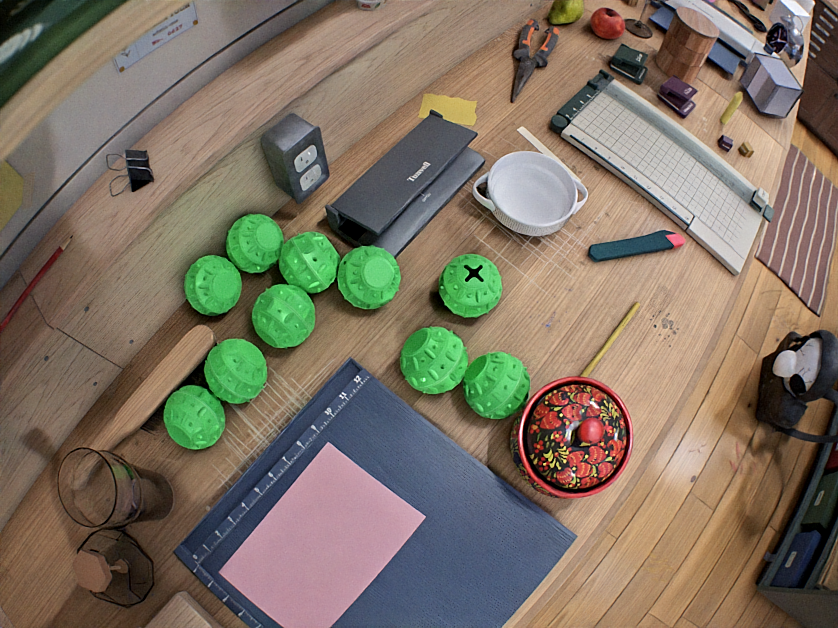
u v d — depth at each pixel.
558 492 0.467
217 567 0.497
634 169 0.708
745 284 1.658
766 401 1.407
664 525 1.336
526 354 0.614
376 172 0.647
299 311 0.563
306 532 0.519
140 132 0.502
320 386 0.596
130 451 0.555
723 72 0.854
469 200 0.696
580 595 1.262
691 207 0.686
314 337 0.619
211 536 0.508
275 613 0.479
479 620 0.482
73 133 0.417
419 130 0.676
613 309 0.638
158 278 0.558
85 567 0.395
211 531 0.519
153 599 0.482
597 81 0.769
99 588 0.388
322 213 0.686
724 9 0.981
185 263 0.587
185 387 0.535
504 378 0.526
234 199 0.591
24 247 0.440
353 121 0.689
